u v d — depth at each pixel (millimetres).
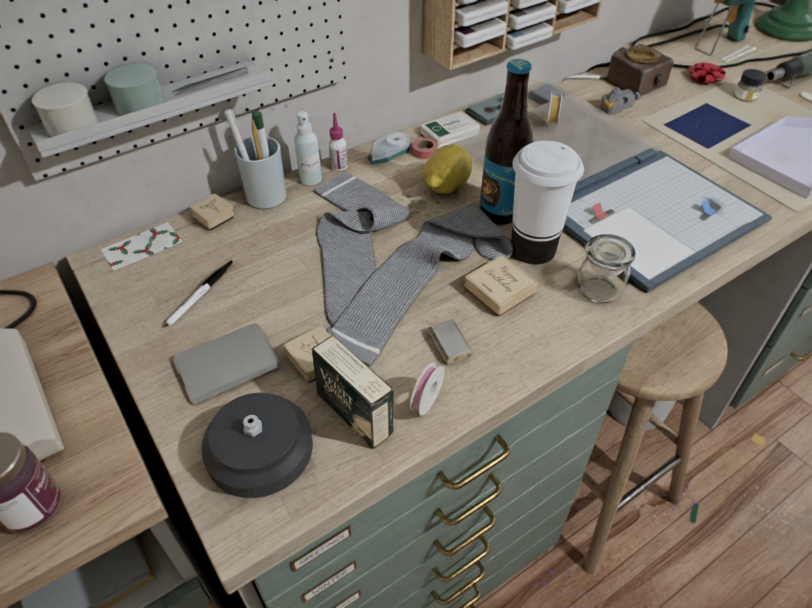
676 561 1543
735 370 1627
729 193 1095
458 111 1296
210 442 736
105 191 1007
